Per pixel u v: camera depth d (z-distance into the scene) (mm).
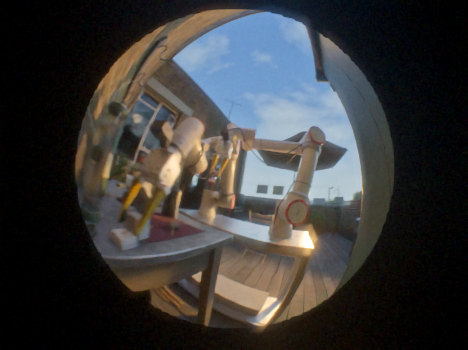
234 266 1242
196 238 284
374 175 127
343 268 699
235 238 522
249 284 845
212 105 3625
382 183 93
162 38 222
